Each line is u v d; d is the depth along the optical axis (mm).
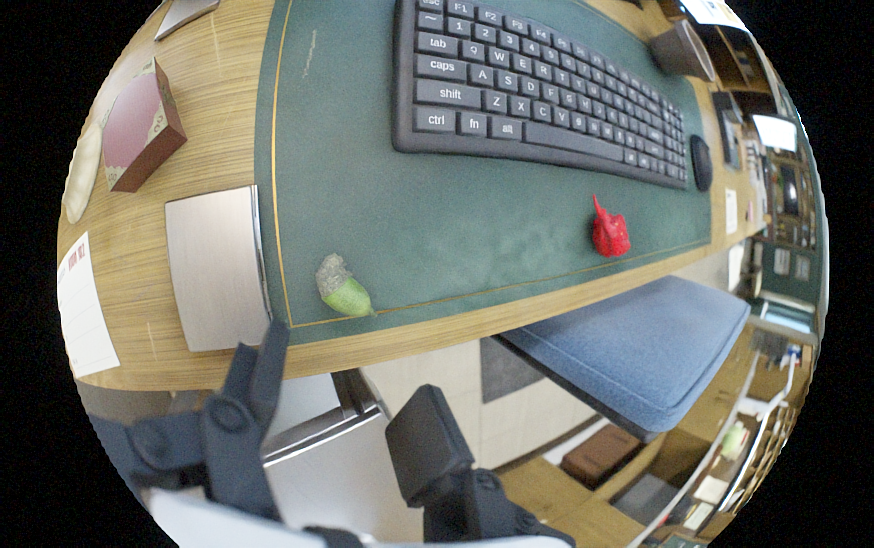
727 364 1634
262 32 142
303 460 269
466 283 237
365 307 187
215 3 105
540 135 224
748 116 671
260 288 165
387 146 197
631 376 253
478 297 243
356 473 298
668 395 214
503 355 1251
